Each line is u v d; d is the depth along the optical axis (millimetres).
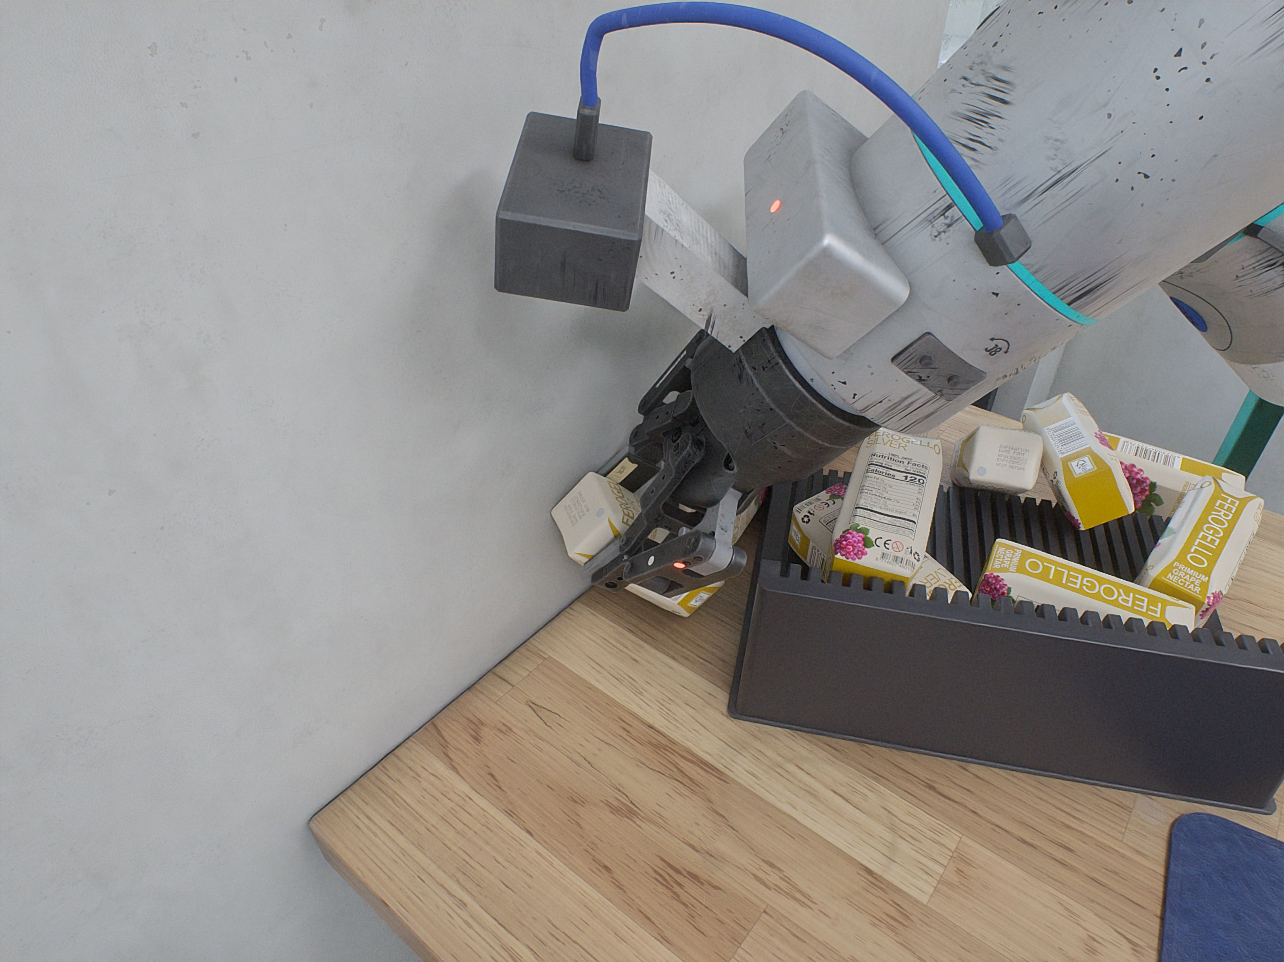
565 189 256
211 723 308
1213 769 364
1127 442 544
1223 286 297
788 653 388
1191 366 1634
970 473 486
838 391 276
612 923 333
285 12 228
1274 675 333
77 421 227
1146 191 206
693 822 370
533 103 316
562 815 373
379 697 382
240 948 371
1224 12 179
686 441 351
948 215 232
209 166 229
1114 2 193
